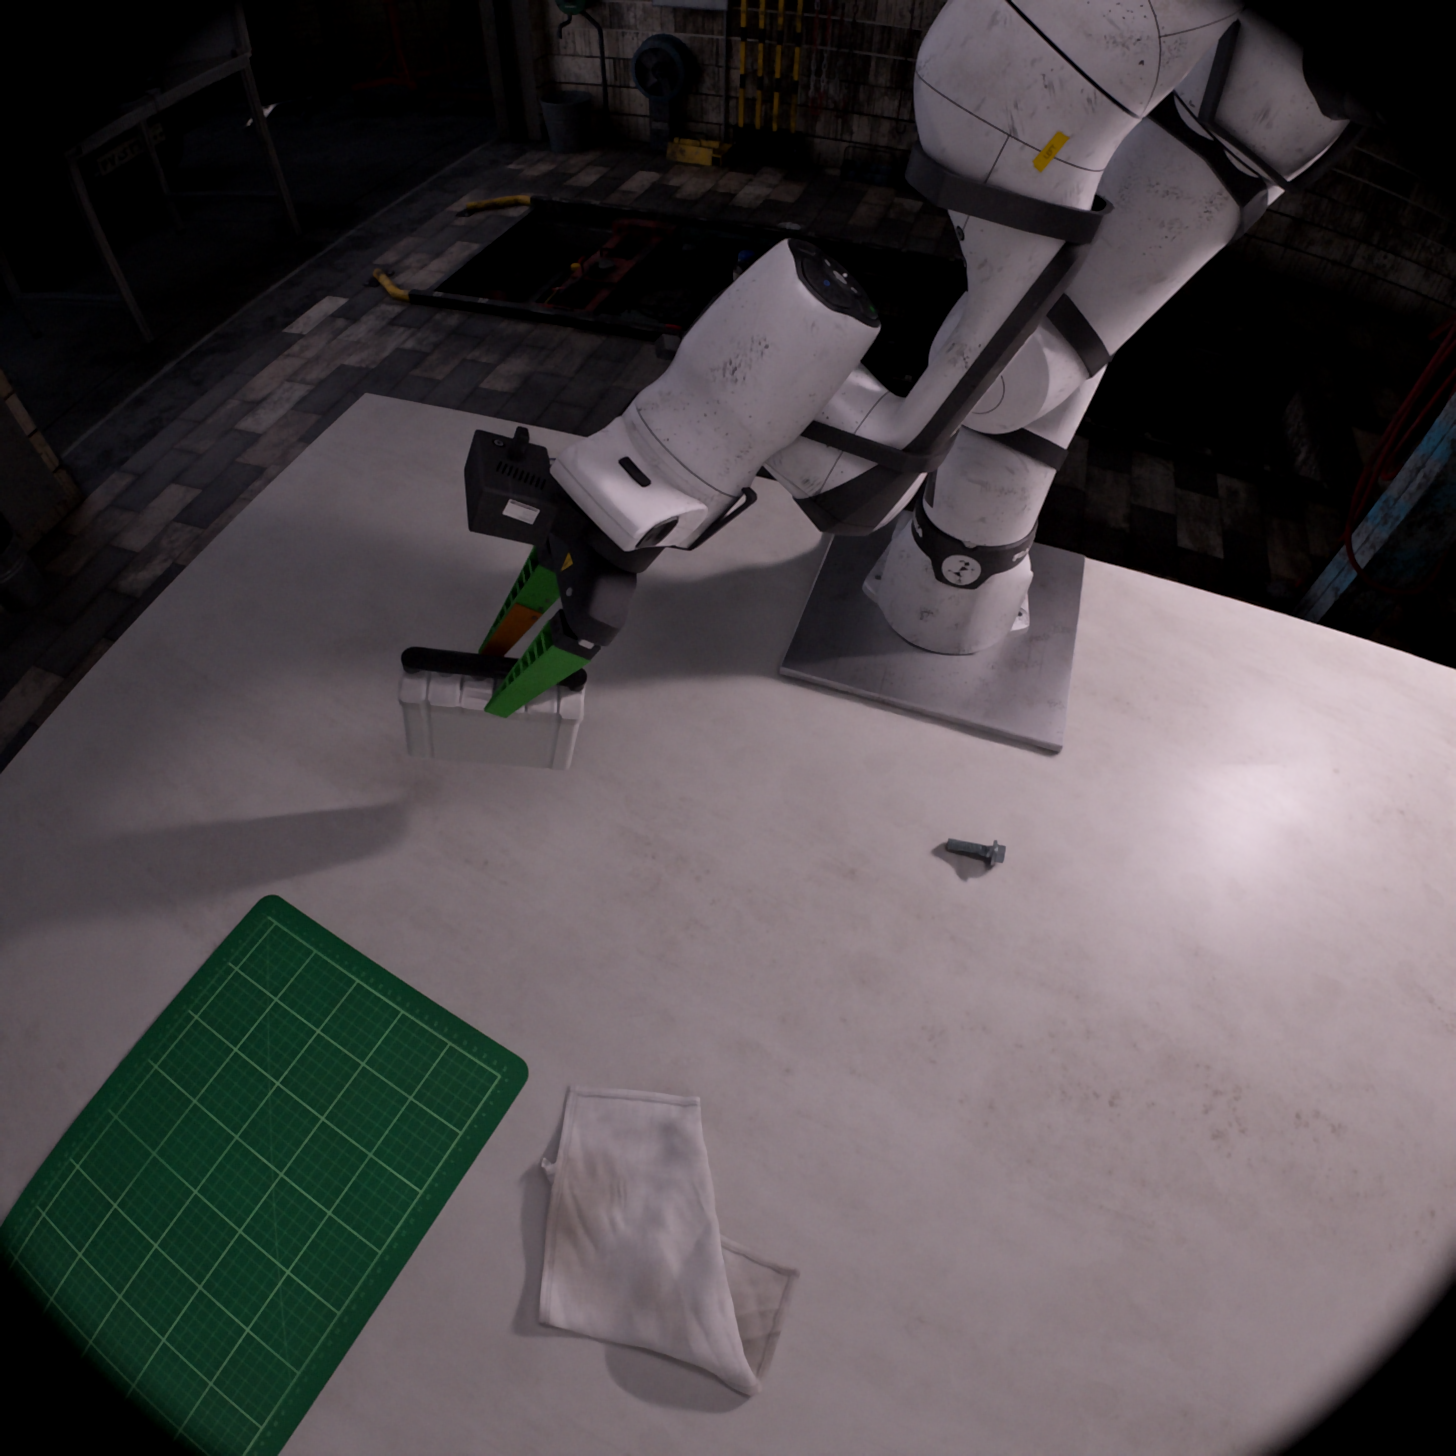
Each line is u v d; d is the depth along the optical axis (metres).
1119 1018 0.633
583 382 2.630
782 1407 0.480
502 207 3.493
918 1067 0.610
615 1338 0.498
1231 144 0.393
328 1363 0.479
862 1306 0.516
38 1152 0.540
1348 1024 0.627
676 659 0.837
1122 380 3.230
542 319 2.847
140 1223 0.519
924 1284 0.524
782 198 3.580
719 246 3.320
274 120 4.330
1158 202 0.442
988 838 0.725
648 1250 0.524
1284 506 2.377
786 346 0.405
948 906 0.687
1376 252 3.138
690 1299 0.504
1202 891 0.698
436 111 4.357
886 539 0.932
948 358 0.441
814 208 3.519
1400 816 0.745
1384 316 3.279
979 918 0.681
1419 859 0.717
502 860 0.702
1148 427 3.355
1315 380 2.849
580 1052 0.611
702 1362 0.479
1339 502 2.390
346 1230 0.529
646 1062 0.608
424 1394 0.475
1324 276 3.332
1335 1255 0.523
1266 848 0.723
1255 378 3.011
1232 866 0.712
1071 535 2.249
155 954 0.640
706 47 3.530
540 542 0.468
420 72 4.588
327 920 0.665
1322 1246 0.528
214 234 3.429
